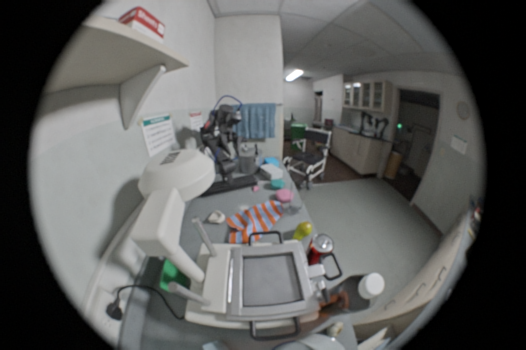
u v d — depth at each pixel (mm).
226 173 673
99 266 87
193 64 602
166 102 425
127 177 253
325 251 257
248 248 282
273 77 1119
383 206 1471
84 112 95
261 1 528
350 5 313
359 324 261
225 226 485
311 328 144
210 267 223
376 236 1067
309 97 4480
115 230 180
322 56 1733
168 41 309
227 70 1062
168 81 407
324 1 391
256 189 700
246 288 195
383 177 2232
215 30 817
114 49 56
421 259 479
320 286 173
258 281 210
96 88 107
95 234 116
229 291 180
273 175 770
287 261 249
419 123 1821
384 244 930
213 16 689
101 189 161
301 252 262
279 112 1294
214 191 662
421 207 1028
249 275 223
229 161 648
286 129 4636
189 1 269
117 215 199
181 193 191
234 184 702
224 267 226
